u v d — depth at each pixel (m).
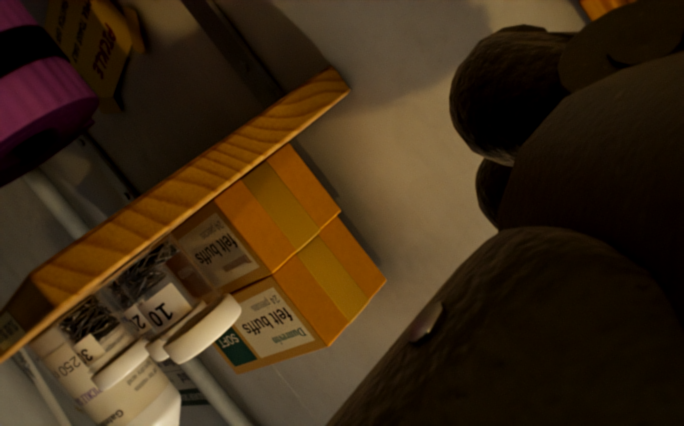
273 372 0.650
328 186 0.432
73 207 0.715
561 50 0.070
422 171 0.371
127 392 0.500
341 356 0.548
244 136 0.324
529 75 0.070
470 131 0.077
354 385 0.562
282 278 0.379
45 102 0.359
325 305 0.389
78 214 0.714
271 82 0.403
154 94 0.500
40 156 0.414
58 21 0.520
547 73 0.069
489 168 0.094
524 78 0.071
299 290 0.382
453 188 0.364
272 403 0.695
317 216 0.397
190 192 0.301
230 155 0.317
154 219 0.290
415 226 0.400
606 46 0.066
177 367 0.807
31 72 0.360
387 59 0.342
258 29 0.390
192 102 0.475
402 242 0.417
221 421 0.828
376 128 0.374
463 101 0.076
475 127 0.076
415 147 0.364
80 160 0.651
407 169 0.377
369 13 0.333
